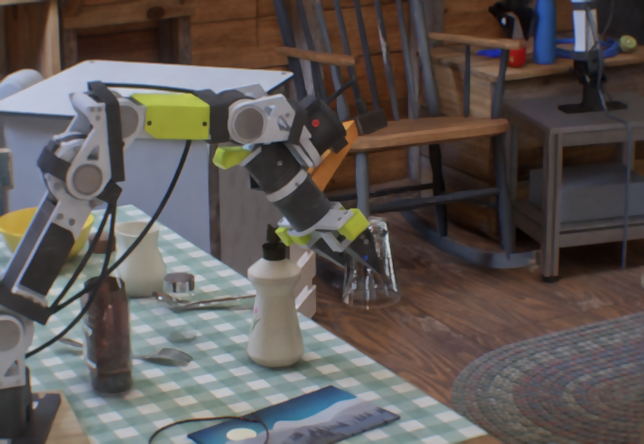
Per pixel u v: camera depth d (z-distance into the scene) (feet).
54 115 9.458
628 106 15.508
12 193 9.772
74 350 7.052
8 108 9.601
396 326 14.137
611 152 16.748
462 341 13.786
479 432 6.224
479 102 16.071
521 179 16.275
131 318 7.422
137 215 8.925
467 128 14.455
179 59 15.767
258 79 10.264
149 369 6.848
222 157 6.226
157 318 7.421
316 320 14.292
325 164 6.427
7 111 9.550
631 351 13.474
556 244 15.046
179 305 7.559
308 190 6.284
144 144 9.399
